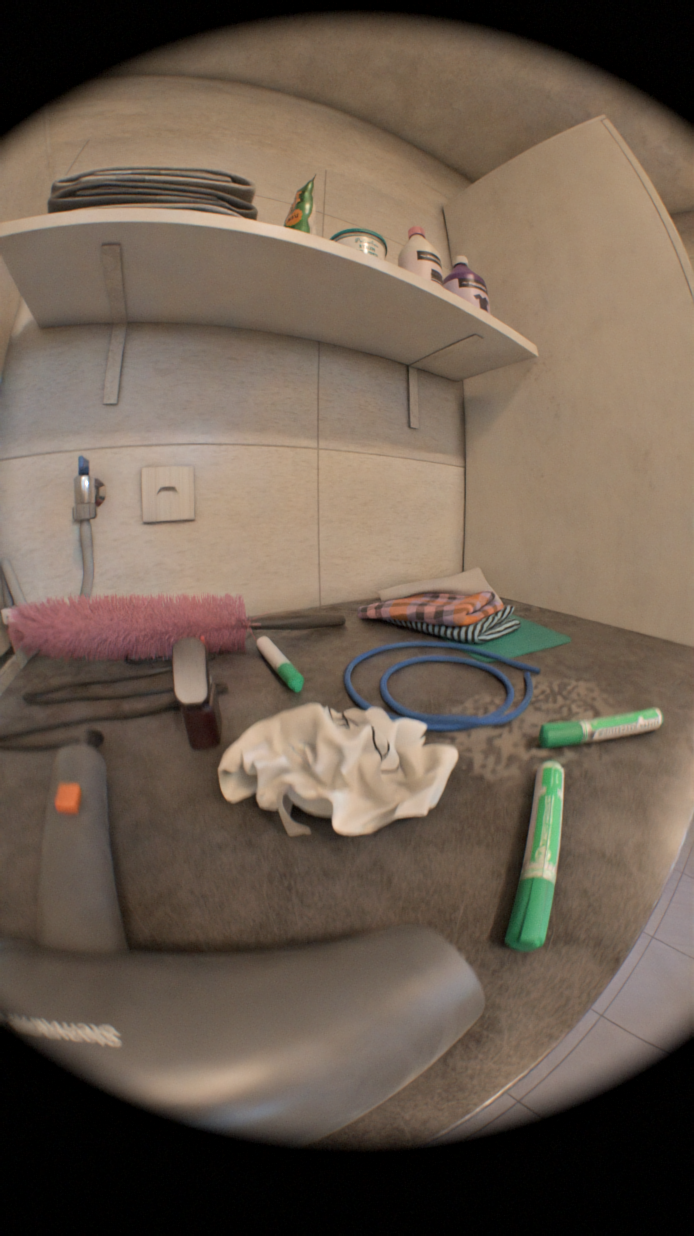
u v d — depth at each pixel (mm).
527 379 593
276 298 397
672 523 397
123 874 111
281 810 151
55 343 321
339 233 377
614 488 483
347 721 240
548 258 449
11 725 201
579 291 426
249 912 108
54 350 324
